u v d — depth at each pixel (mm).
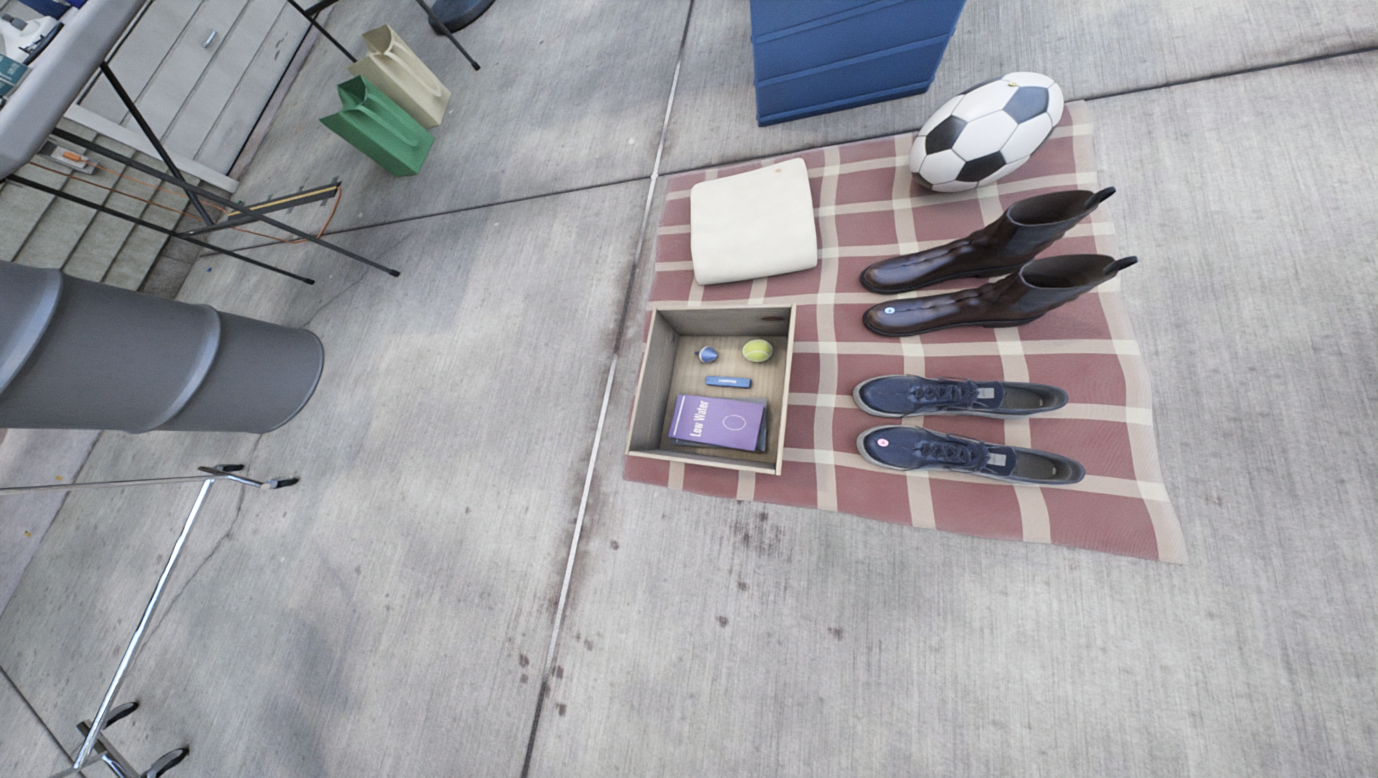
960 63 824
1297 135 587
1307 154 576
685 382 808
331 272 1531
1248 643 462
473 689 795
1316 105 589
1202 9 686
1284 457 495
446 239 1314
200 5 2173
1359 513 461
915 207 760
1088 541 530
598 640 735
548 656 763
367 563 1003
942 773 520
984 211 711
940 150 626
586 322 981
